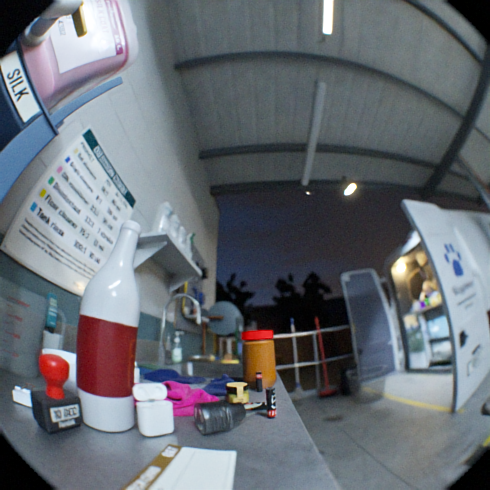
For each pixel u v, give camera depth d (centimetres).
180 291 117.8
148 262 85.9
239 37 85.2
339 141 180.6
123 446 6.9
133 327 17.3
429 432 34.0
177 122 121.1
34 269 23.5
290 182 233.0
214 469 6.8
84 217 43.6
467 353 54.3
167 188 111.4
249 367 37.3
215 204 270.6
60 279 32.4
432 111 110.6
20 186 18.1
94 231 48.6
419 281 246.4
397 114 133.1
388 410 94.6
